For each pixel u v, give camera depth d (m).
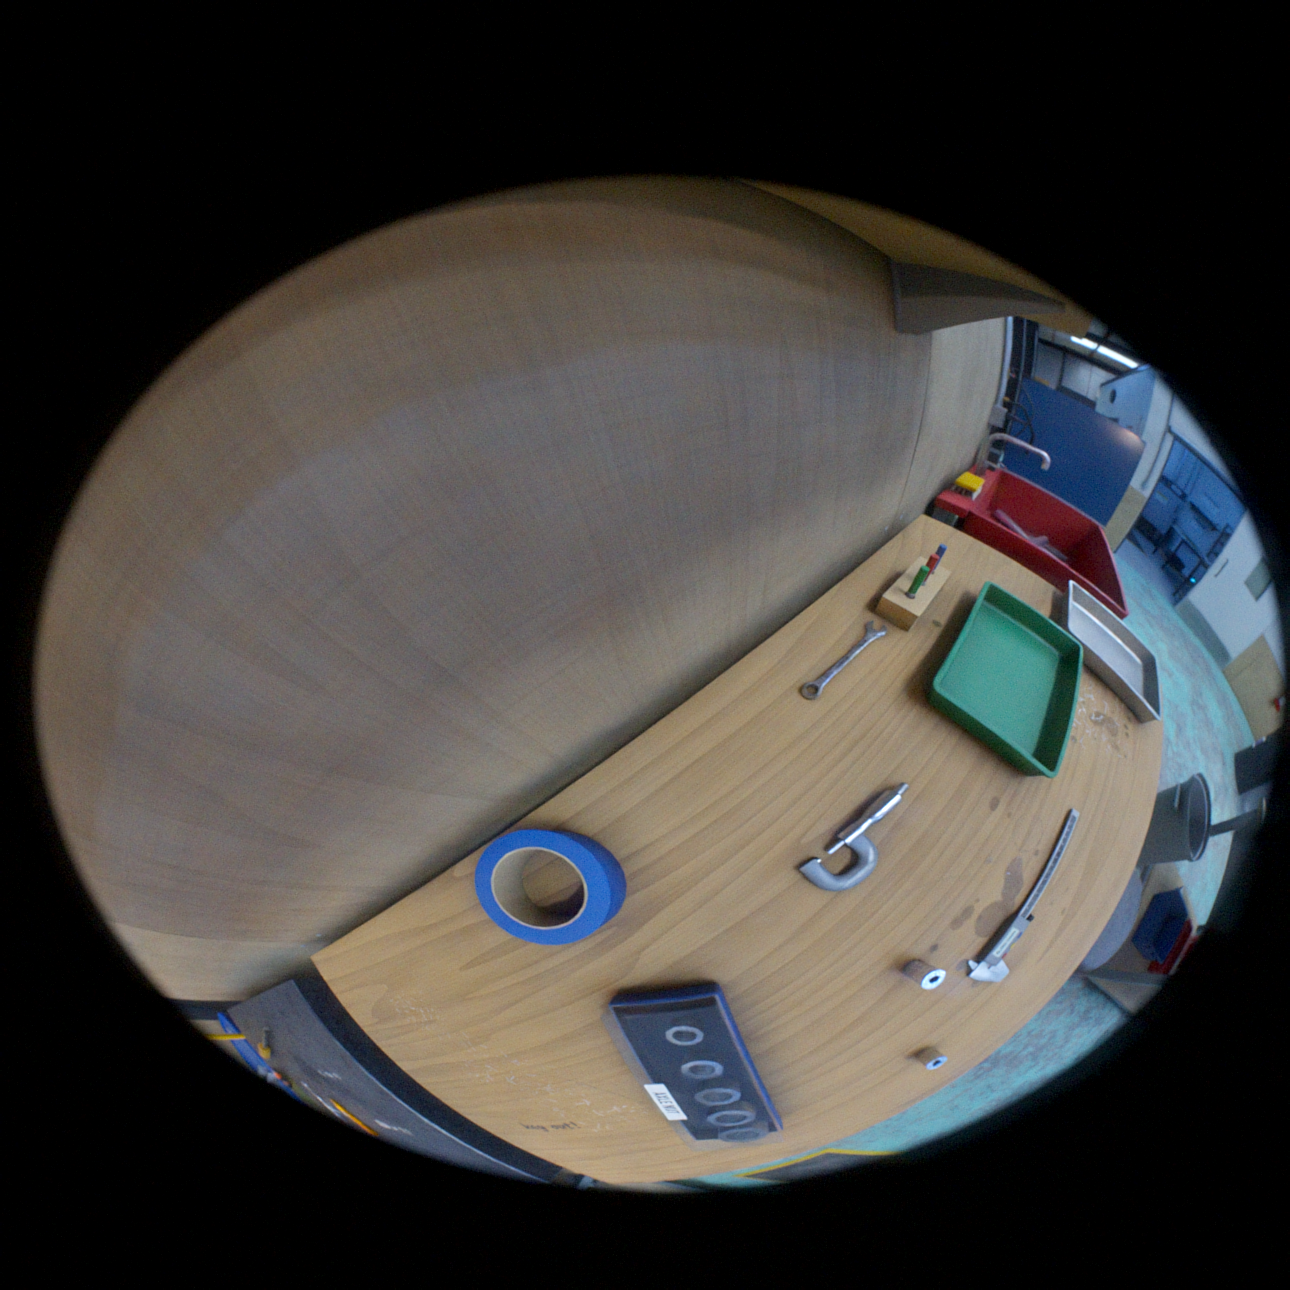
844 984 0.164
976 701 0.283
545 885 0.258
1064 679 0.257
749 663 0.357
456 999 0.179
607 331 0.072
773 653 0.360
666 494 0.171
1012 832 0.203
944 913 0.181
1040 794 0.212
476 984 0.194
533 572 0.159
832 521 0.324
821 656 0.349
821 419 0.185
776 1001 0.166
